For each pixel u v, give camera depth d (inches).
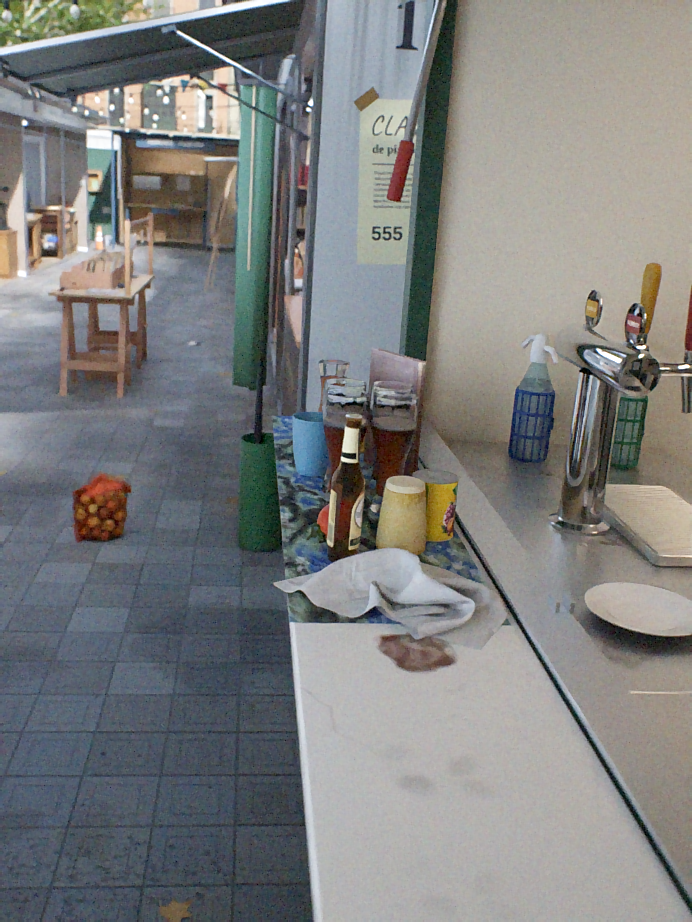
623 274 88.35
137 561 147.38
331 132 133.80
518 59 81.77
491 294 87.68
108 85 186.69
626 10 81.45
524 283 87.68
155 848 84.60
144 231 834.90
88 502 151.86
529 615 48.14
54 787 92.09
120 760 97.01
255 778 95.48
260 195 236.79
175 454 206.42
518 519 69.97
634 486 76.95
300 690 40.53
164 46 153.37
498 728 38.59
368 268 140.01
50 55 141.19
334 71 131.45
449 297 87.38
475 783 34.86
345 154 134.88
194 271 620.98
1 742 98.74
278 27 156.75
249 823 88.73
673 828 32.26
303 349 142.67
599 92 83.25
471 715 39.43
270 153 235.11
